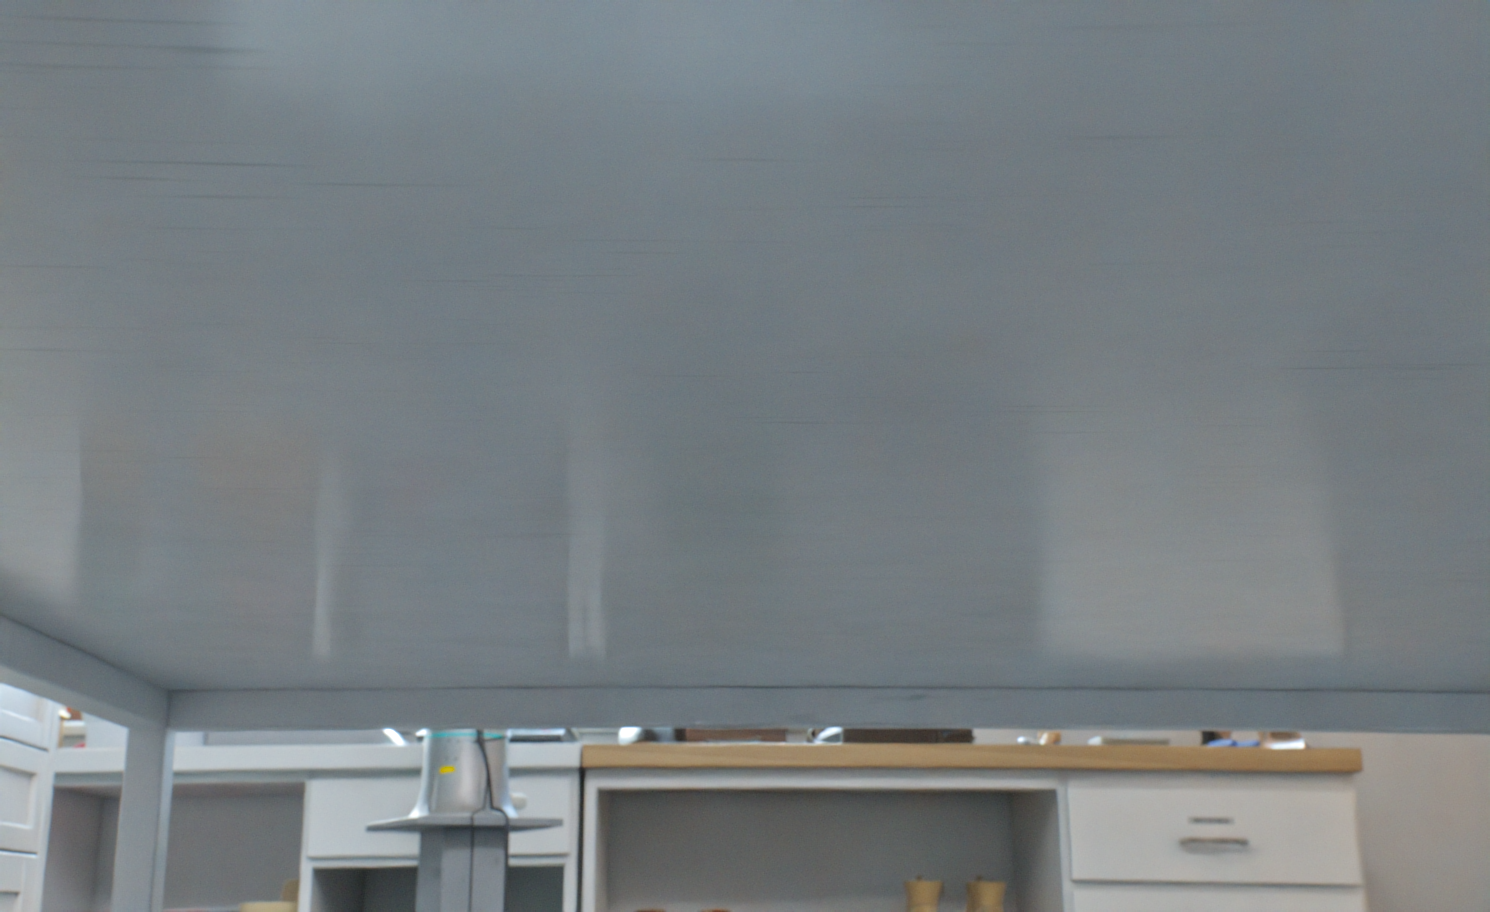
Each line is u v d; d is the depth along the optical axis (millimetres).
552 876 3733
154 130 515
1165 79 485
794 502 946
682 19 452
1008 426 807
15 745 1940
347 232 586
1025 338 689
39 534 1013
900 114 503
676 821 3761
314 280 628
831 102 496
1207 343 697
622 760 3231
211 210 570
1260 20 456
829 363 718
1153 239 594
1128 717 1631
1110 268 619
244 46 467
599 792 3383
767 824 3763
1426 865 3799
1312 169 542
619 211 569
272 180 547
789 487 914
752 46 465
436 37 461
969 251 602
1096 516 978
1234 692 1637
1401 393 762
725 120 506
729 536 1025
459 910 2803
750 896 3730
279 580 1144
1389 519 985
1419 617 1276
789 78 482
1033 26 457
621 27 456
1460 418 798
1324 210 573
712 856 3747
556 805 3227
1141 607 1243
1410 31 463
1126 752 3249
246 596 1196
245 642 1376
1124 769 3263
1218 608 1246
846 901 3731
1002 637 1367
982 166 537
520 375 733
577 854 3261
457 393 757
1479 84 492
